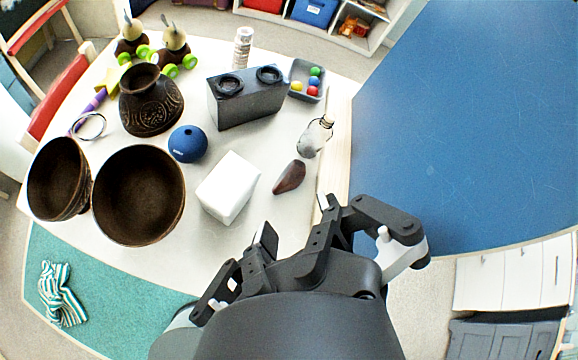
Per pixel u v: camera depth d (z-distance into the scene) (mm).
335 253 97
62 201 207
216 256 274
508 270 609
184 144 270
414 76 222
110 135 286
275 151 352
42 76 706
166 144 309
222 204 212
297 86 383
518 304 463
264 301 55
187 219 281
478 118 126
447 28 159
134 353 490
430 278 906
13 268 371
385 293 76
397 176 227
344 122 392
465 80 140
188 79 360
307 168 355
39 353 258
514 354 317
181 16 1127
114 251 235
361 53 1400
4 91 265
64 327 407
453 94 156
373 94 327
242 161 234
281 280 100
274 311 50
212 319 58
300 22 1292
